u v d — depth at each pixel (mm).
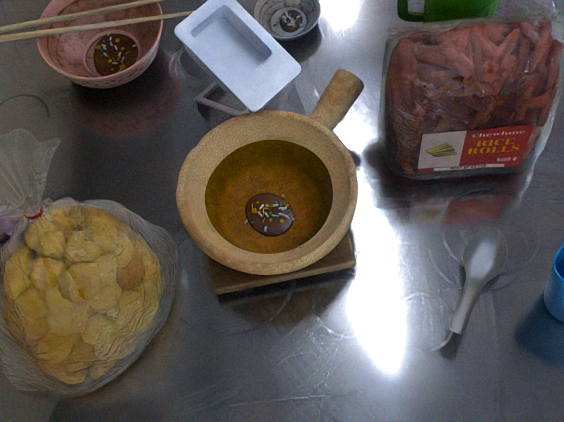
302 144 836
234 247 790
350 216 775
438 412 766
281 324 820
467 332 798
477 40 758
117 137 945
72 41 993
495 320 800
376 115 923
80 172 928
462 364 784
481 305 809
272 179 863
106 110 964
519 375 774
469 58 754
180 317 835
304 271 817
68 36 992
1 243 896
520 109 775
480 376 777
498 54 752
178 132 940
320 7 972
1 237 895
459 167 842
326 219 796
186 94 964
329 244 763
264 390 791
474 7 878
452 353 790
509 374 775
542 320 796
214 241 787
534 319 797
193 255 865
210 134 834
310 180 854
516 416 757
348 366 794
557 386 766
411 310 813
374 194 877
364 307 820
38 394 813
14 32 1033
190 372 807
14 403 811
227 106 950
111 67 983
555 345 784
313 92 947
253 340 815
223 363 808
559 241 832
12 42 1026
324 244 764
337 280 836
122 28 1003
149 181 913
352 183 789
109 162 931
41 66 1005
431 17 922
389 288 826
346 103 833
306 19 991
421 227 854
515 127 780
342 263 816
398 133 821
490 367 780
